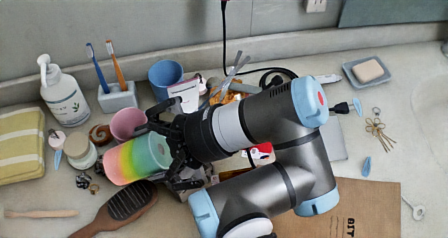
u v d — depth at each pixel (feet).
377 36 2.748
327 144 2.310
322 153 1.365
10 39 2.083
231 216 1.227
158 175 1.806
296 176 1.328
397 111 2.492
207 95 2.571
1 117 2.284
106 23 2.203
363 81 2.578
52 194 2.126
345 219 2.029
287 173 1.334
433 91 2.837
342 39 2.704
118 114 2.160
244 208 1.242
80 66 2.414
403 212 2.050
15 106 2.523
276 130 1.372
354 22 2.595
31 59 2.278
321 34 2.614
